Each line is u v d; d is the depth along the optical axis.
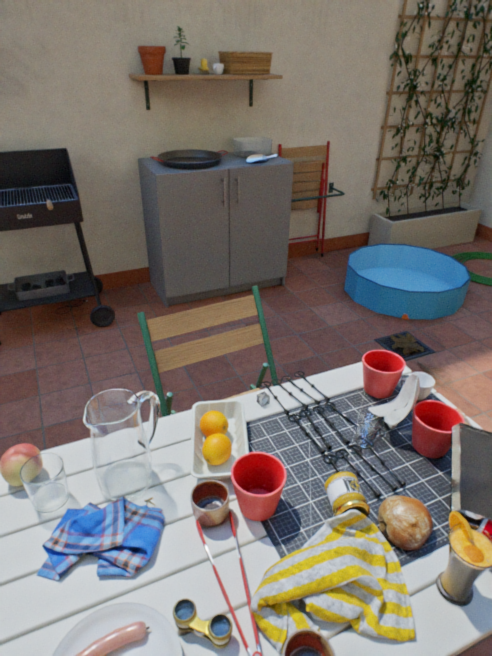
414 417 1.038
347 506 0.867
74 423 2.160
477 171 4.249
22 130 2.653
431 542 0.875
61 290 2.779
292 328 2.911
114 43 2.632
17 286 2.860
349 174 3.712
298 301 3.218
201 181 2.757
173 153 2.998
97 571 0.806
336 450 1.070
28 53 2.493
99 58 2.637
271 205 3.031
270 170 2.907
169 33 2.719
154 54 2.570
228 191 2.859
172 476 1.002
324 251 3.979
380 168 3.808
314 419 1.157
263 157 2.970
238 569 0.827
